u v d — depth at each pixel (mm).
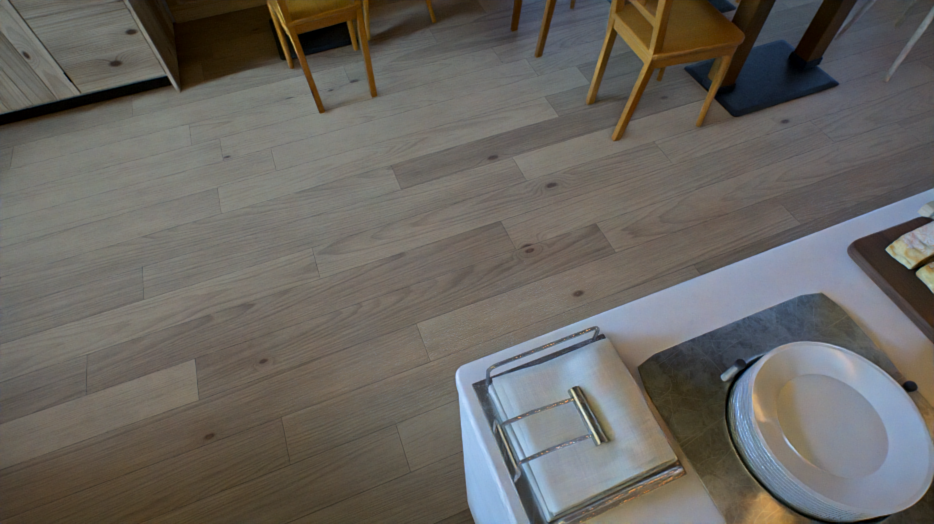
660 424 614
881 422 571
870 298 704
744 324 682
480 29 2874
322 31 2856
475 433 636
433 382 1728
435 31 2871
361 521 1496
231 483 1560
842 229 770
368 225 2108
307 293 1932
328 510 1514
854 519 536
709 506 563
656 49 1958
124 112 2532
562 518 515
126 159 2348
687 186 2196
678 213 2115
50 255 2052
